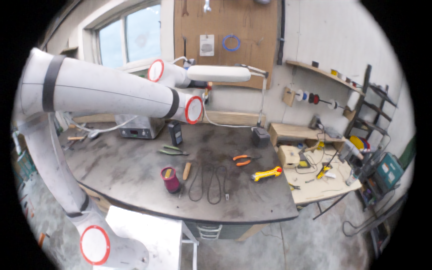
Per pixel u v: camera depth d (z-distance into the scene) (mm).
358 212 802
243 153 664
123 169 534
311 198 541
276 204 417
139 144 705
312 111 809
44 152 88
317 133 783
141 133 712
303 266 582
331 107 667
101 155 599
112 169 524
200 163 601
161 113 248
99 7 303
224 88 796
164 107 241
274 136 833
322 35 432
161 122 815
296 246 792
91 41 558
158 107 227
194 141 742
